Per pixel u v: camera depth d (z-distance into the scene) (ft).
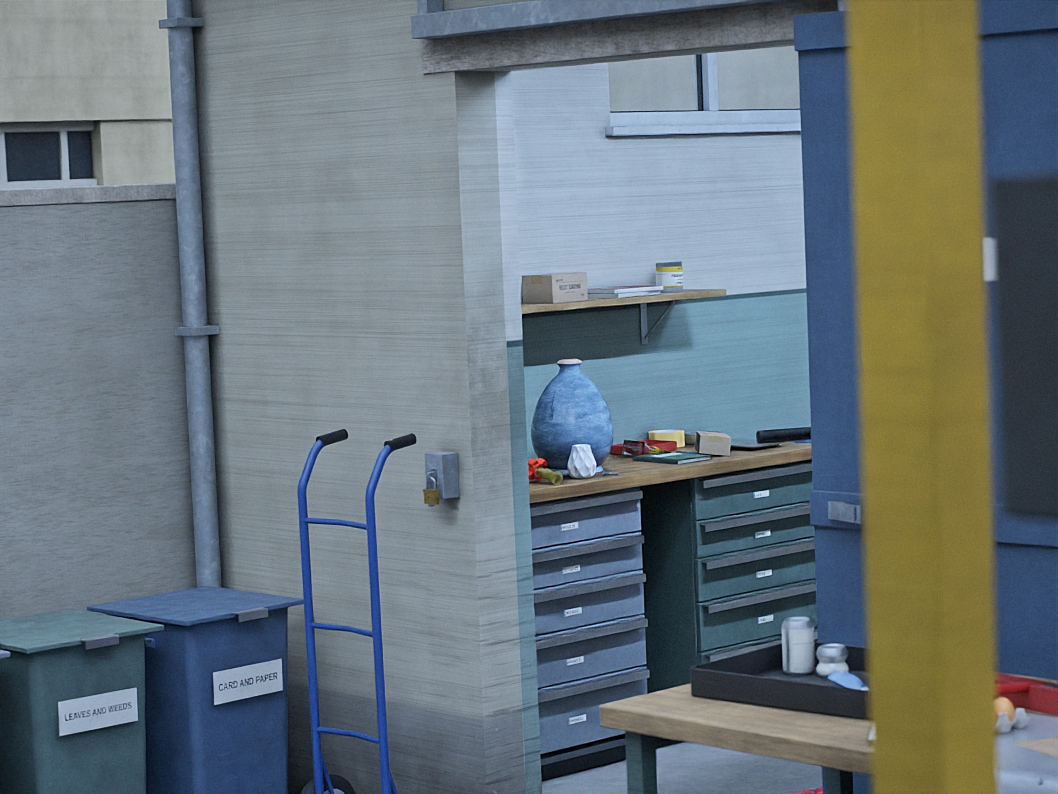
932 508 6.107
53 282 23.863
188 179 24.346
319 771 22.748
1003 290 5.544
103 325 24.254
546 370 27.302
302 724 24.142
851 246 18.496
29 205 23.651
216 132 24.336
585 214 27.624
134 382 24.514
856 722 15.904
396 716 23.084
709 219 28.954
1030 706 16.037
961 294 6.143
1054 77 17.068
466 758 22.411
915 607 6.171
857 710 15.975
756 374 29.572
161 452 24.752
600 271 27.805
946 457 6.123
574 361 25.860
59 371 23.938
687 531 26.457
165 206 24.694
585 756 25.646
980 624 6.235
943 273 6.093
